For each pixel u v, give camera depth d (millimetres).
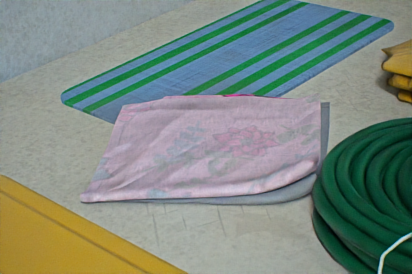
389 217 488
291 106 699
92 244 548
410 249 463
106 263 528
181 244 549
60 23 880
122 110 723
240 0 981
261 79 766
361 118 688
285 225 559
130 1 946
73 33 897
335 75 769
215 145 648
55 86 799
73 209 598
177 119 686
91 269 524
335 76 767
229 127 671
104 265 527
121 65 823
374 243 476
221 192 578
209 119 682
